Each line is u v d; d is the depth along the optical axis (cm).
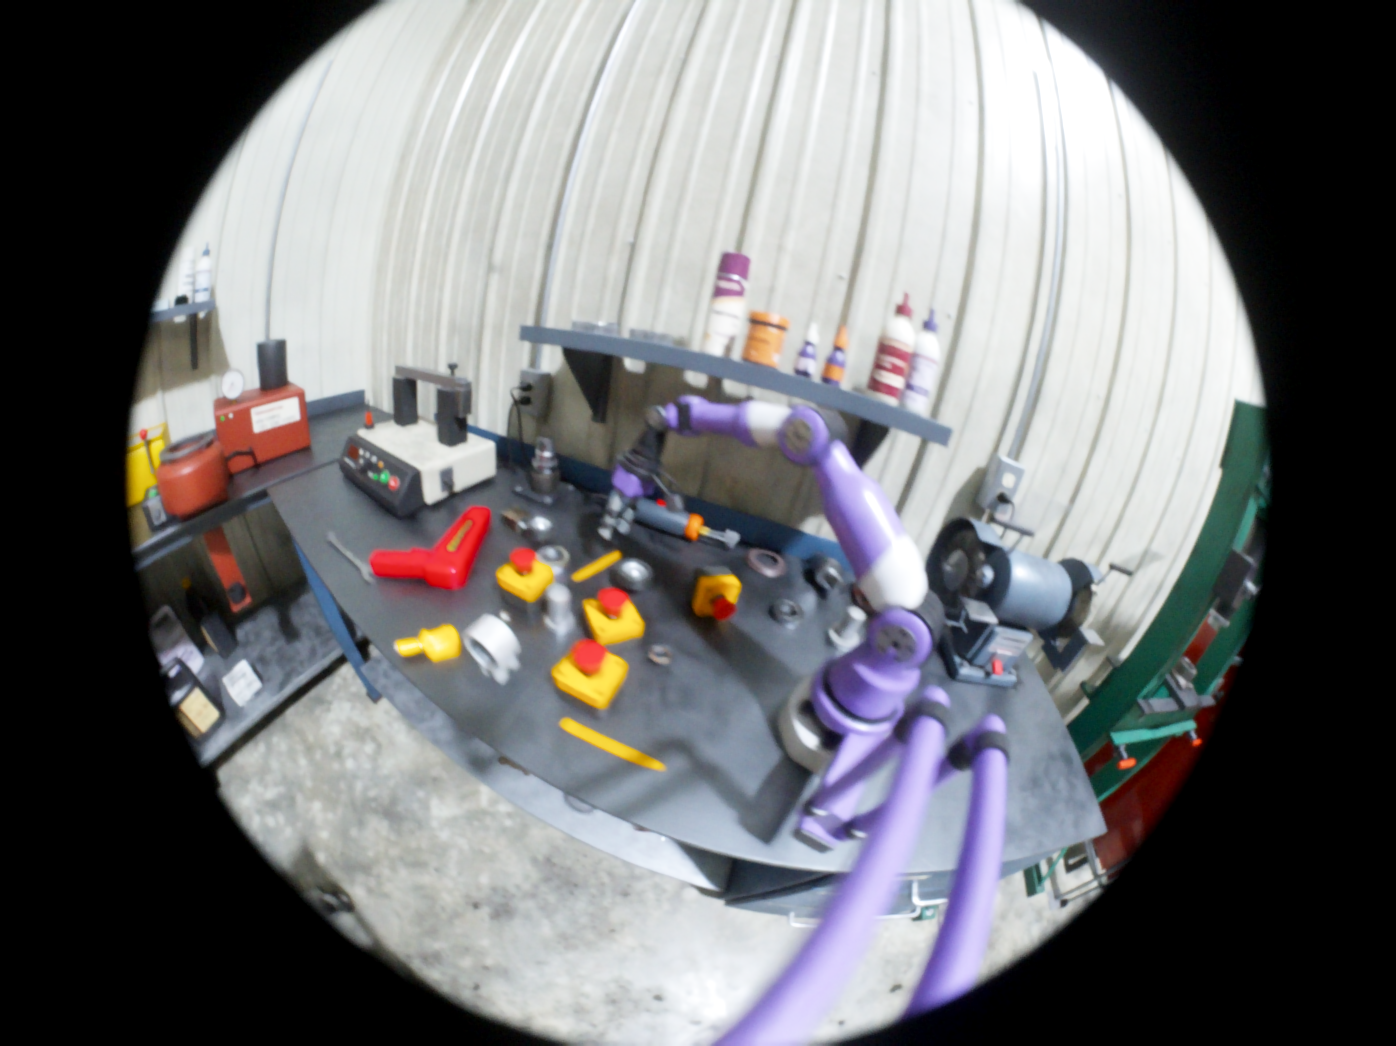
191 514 23.4
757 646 52.4
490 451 79.1
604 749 31.8
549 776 27.0
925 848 21.0
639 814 25.6
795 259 64.3
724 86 51.4
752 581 68.8
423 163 76.1
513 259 80.5
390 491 56.7
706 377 78.2
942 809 25.6
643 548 71.8
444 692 31.3
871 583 30.2
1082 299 43.5
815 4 32.8
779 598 65.1
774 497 82.8
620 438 89.2
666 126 57.6
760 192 59.3
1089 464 53.5
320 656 69.0
